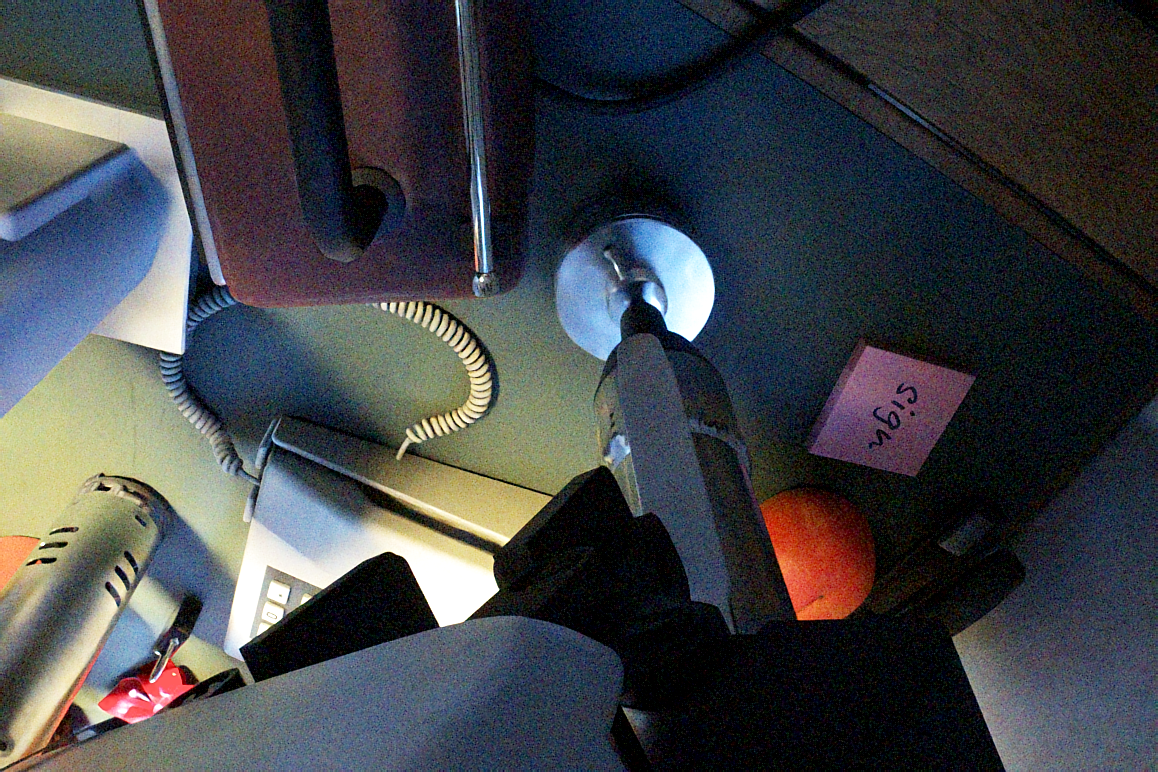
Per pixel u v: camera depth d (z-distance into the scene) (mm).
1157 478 449
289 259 213
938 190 387
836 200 387
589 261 355
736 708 56
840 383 439
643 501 198
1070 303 426
